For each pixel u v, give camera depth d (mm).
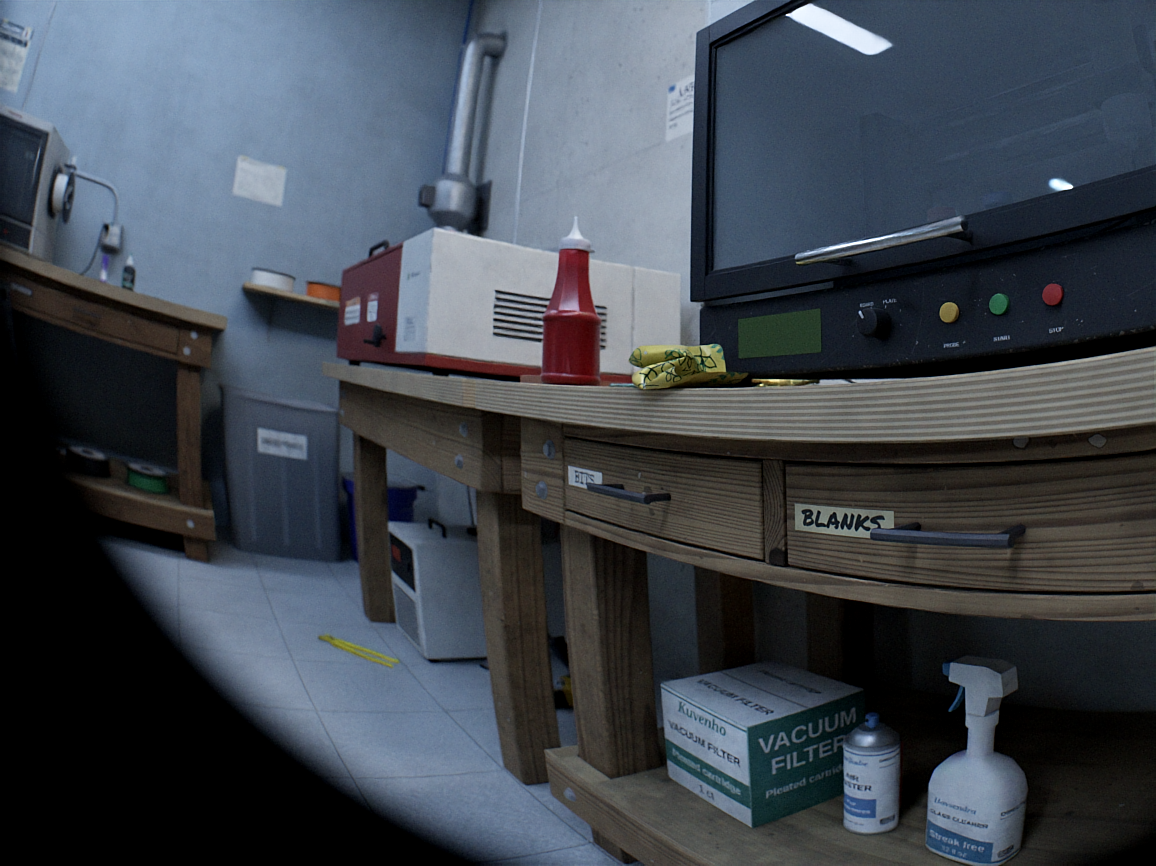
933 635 1054
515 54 2982
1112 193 477
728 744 621
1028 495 426
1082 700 821
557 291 888
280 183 2587
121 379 1766
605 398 698
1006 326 521
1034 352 536
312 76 2820
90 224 1843
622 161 2138
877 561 487
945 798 489
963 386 435
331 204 2747
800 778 614
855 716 699
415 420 1227
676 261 1838
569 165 2372
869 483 517
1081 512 396
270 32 2699
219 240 2304
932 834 475
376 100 3039
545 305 1405
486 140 2986
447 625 1353
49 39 1809
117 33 2097
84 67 1943
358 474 1631
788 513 561
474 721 1007
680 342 1747
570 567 819
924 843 487
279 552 1779
